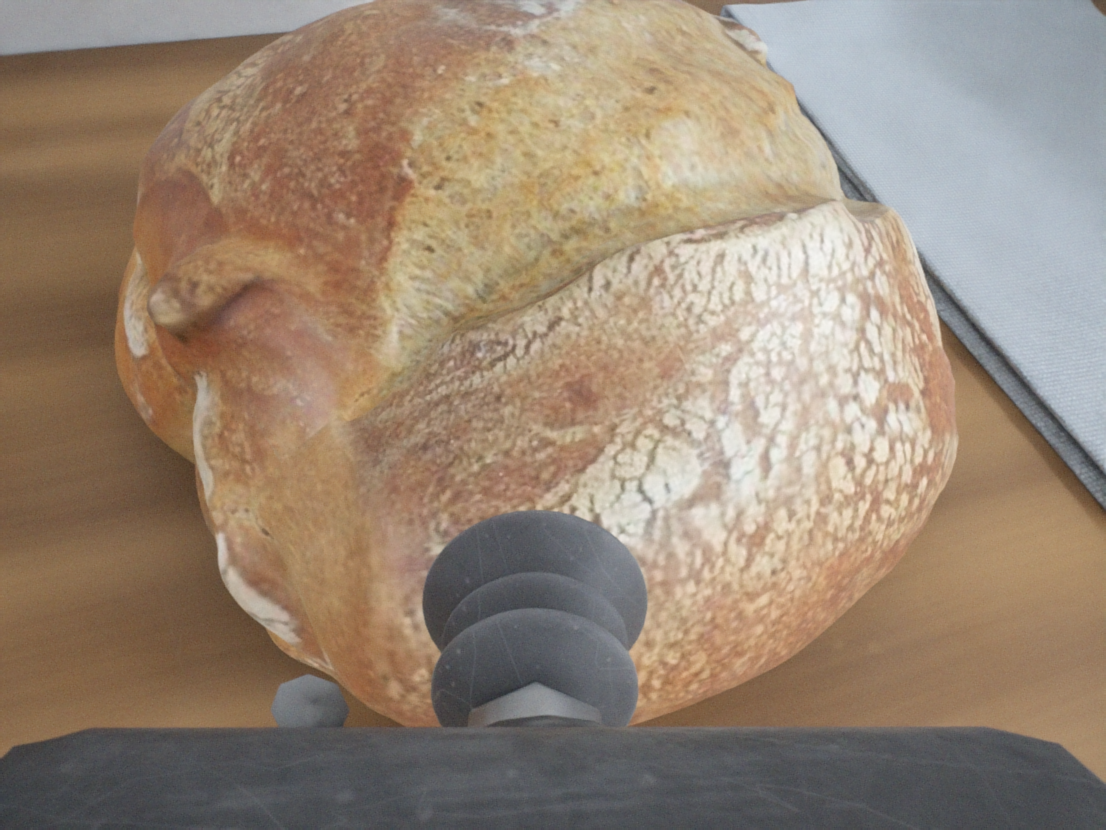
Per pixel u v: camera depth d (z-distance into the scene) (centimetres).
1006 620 19.6
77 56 30.7
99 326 22.8
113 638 17.6
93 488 19.7
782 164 15.2
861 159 29.6
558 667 7.3
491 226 13.3
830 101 31.9
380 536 12.4
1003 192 29.3
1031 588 20.2
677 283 12.7
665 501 12.4
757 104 15.3
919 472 15.4
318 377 13.3
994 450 22.7
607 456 12.2
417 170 13.4
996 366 24.5
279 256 13.6
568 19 15.0
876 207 16.5
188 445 18.5
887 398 14.6
